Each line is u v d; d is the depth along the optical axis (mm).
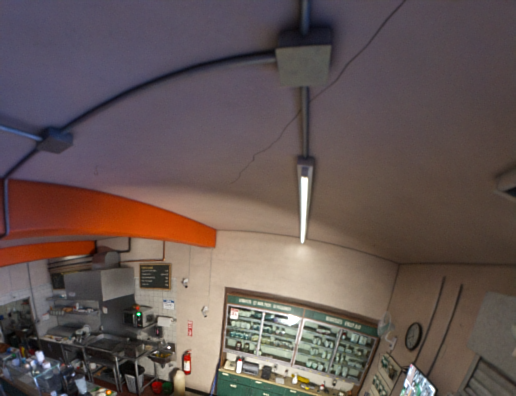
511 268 519
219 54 160
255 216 1824
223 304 3509
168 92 270
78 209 958
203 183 1042
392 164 402
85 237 2998
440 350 1327
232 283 3272
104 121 351
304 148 489
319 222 1574
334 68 148
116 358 4076
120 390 4582
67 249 3114
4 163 379
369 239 1603
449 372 1188
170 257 3367
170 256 3358
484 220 381
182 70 200
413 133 229
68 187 813
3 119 198
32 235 881
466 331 994
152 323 4083
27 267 3778
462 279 991
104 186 951
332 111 273
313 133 398
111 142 486
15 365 2359
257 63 169
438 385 1319
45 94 182
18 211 634
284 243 2681
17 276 3621
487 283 732
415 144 261
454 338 1141
